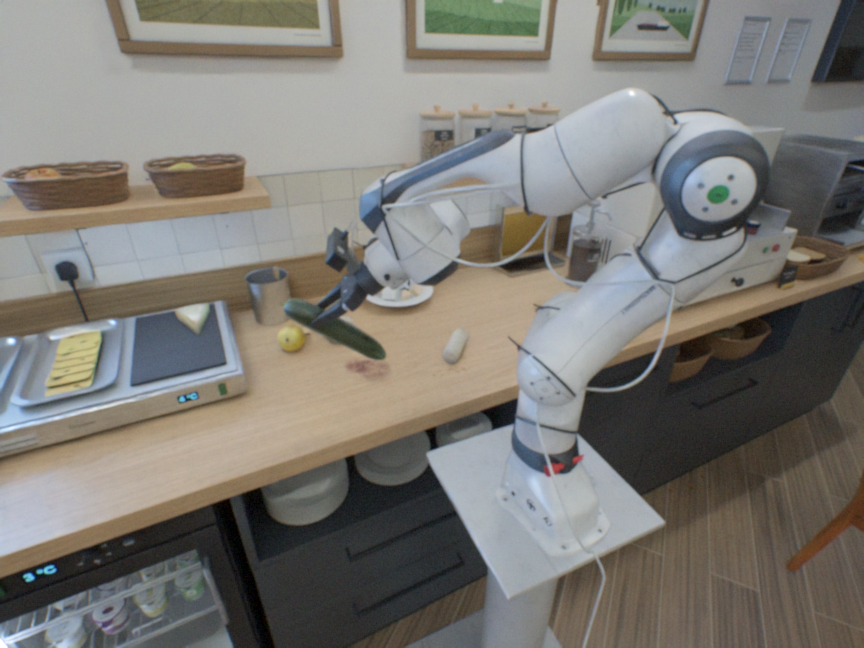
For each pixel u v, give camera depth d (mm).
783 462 2171
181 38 1108
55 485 881
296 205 1405
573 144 563
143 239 1261
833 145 1963
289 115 1293
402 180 662
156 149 1190
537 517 848
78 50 1047
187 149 1220
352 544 1185
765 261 1619
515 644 1097
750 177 481
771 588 1661
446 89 1462
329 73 1292
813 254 1846
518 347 723
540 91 1616
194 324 1168
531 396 697
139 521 848
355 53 1300
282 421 1038
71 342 1138
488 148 607
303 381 1163
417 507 1240
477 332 1379
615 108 544
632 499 916
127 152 1167
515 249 1780
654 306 637
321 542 1132
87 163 1107
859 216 2096
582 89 1690
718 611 1588
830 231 2082
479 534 843
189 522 940
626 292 643
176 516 920
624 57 1687
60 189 992
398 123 1440
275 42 1195
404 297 1518
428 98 1448
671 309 612
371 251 803
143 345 1138
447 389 1145
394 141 1459
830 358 2142
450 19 1364
